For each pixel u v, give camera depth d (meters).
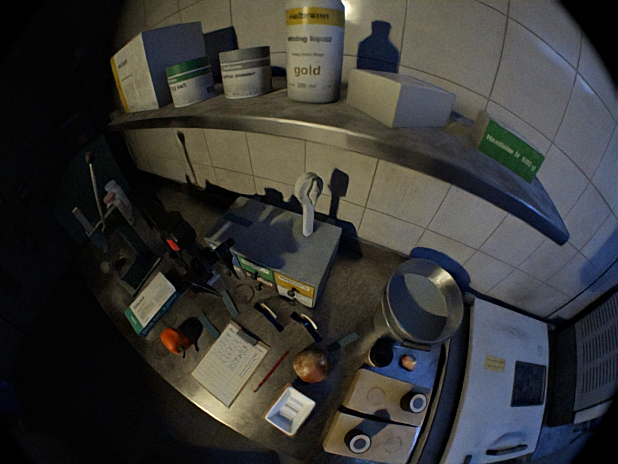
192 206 0.935
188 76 0.233
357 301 0.648
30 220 0.935
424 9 0.170
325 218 0.711
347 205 0.626
